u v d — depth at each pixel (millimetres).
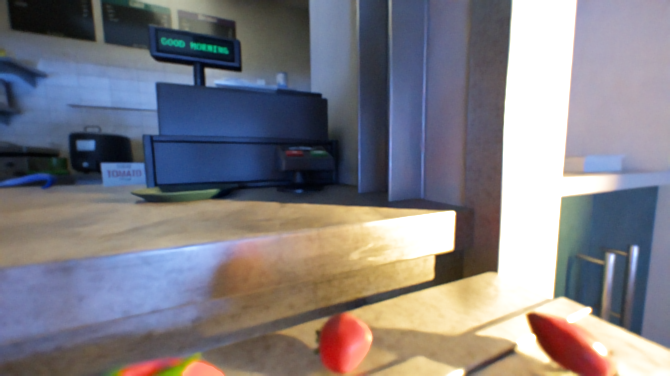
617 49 554
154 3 1829
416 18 239
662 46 493
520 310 138
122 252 112
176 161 371
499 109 178
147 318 126
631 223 464
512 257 195
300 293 158
